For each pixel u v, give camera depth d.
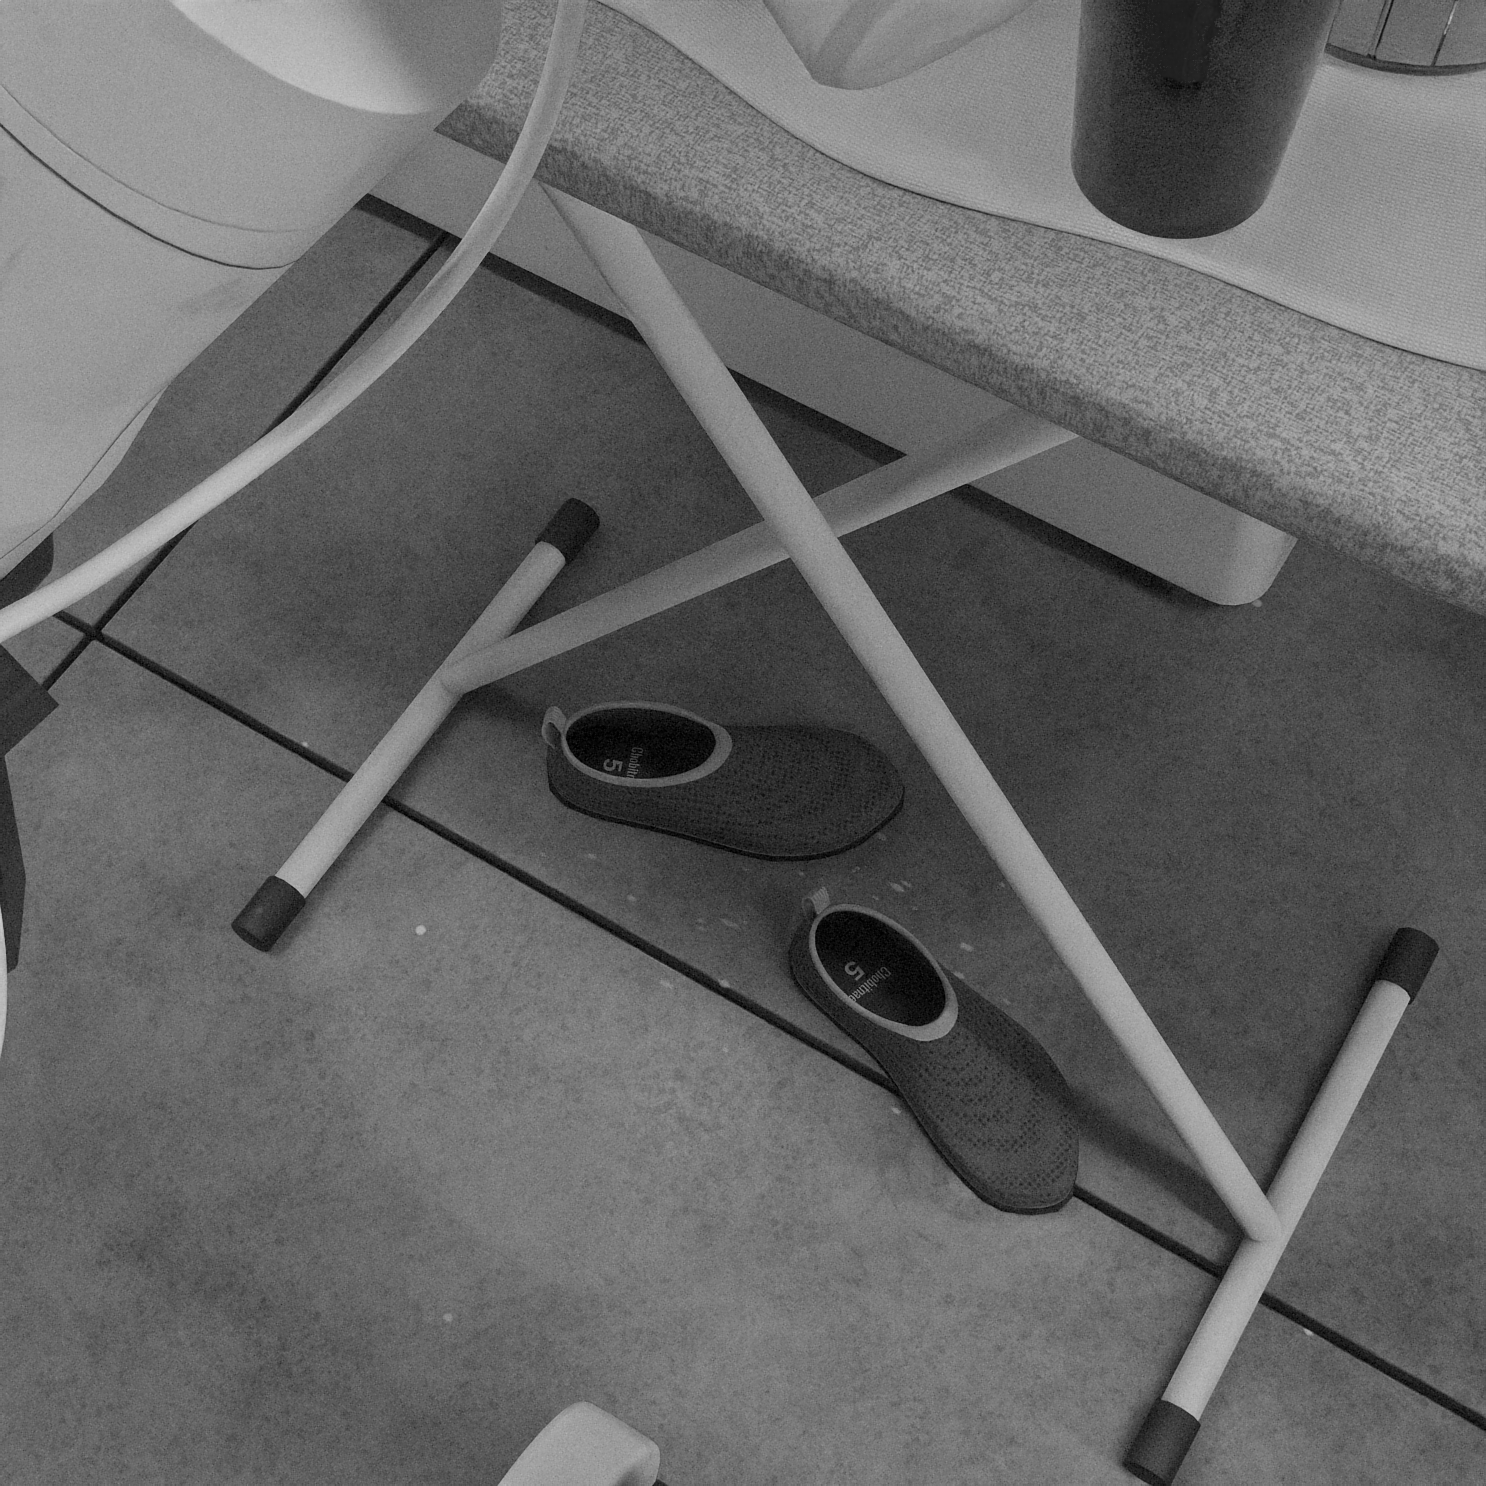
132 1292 1.310
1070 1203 1.335
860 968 1.397
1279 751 1.484
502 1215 1.332
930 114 0.571
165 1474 1.260
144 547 0.324
